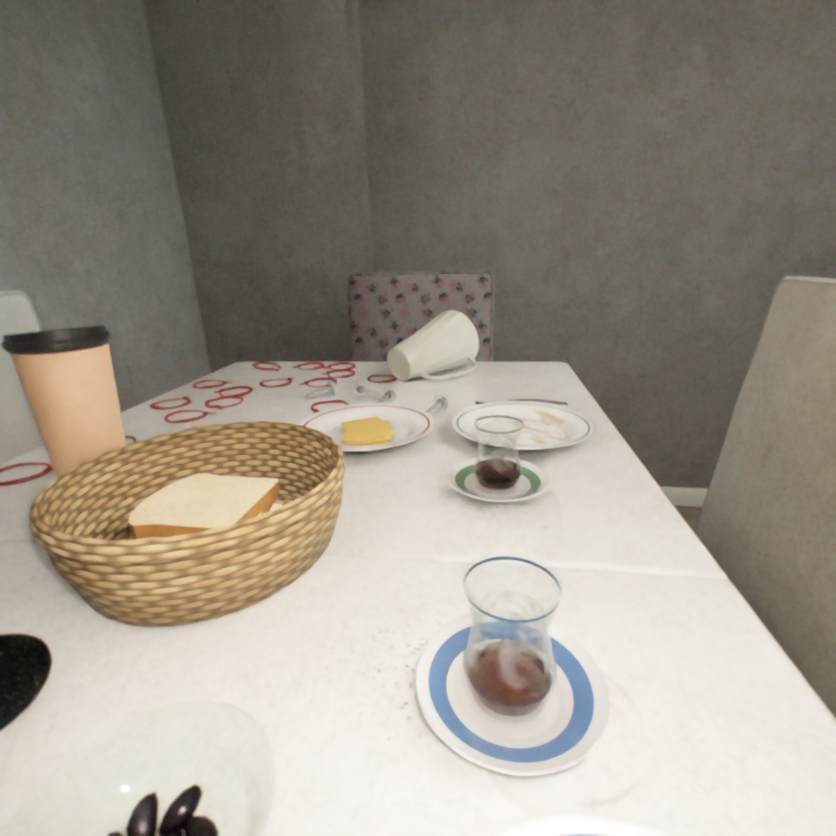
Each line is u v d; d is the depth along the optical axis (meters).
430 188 1.770
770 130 1.593
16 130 1.140
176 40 1.568
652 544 0.457
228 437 0.559
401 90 1.685
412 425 0.753
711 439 1.929
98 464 0.475
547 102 1.642
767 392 0.796
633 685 0.313
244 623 0.374
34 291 1.179
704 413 1.901
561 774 0.262
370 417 0.783
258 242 1.733
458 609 0.381
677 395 1.892
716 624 0.361
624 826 0.220
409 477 0.606
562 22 1.571
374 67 1.675
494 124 1.681
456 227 1.800
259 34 1.532
